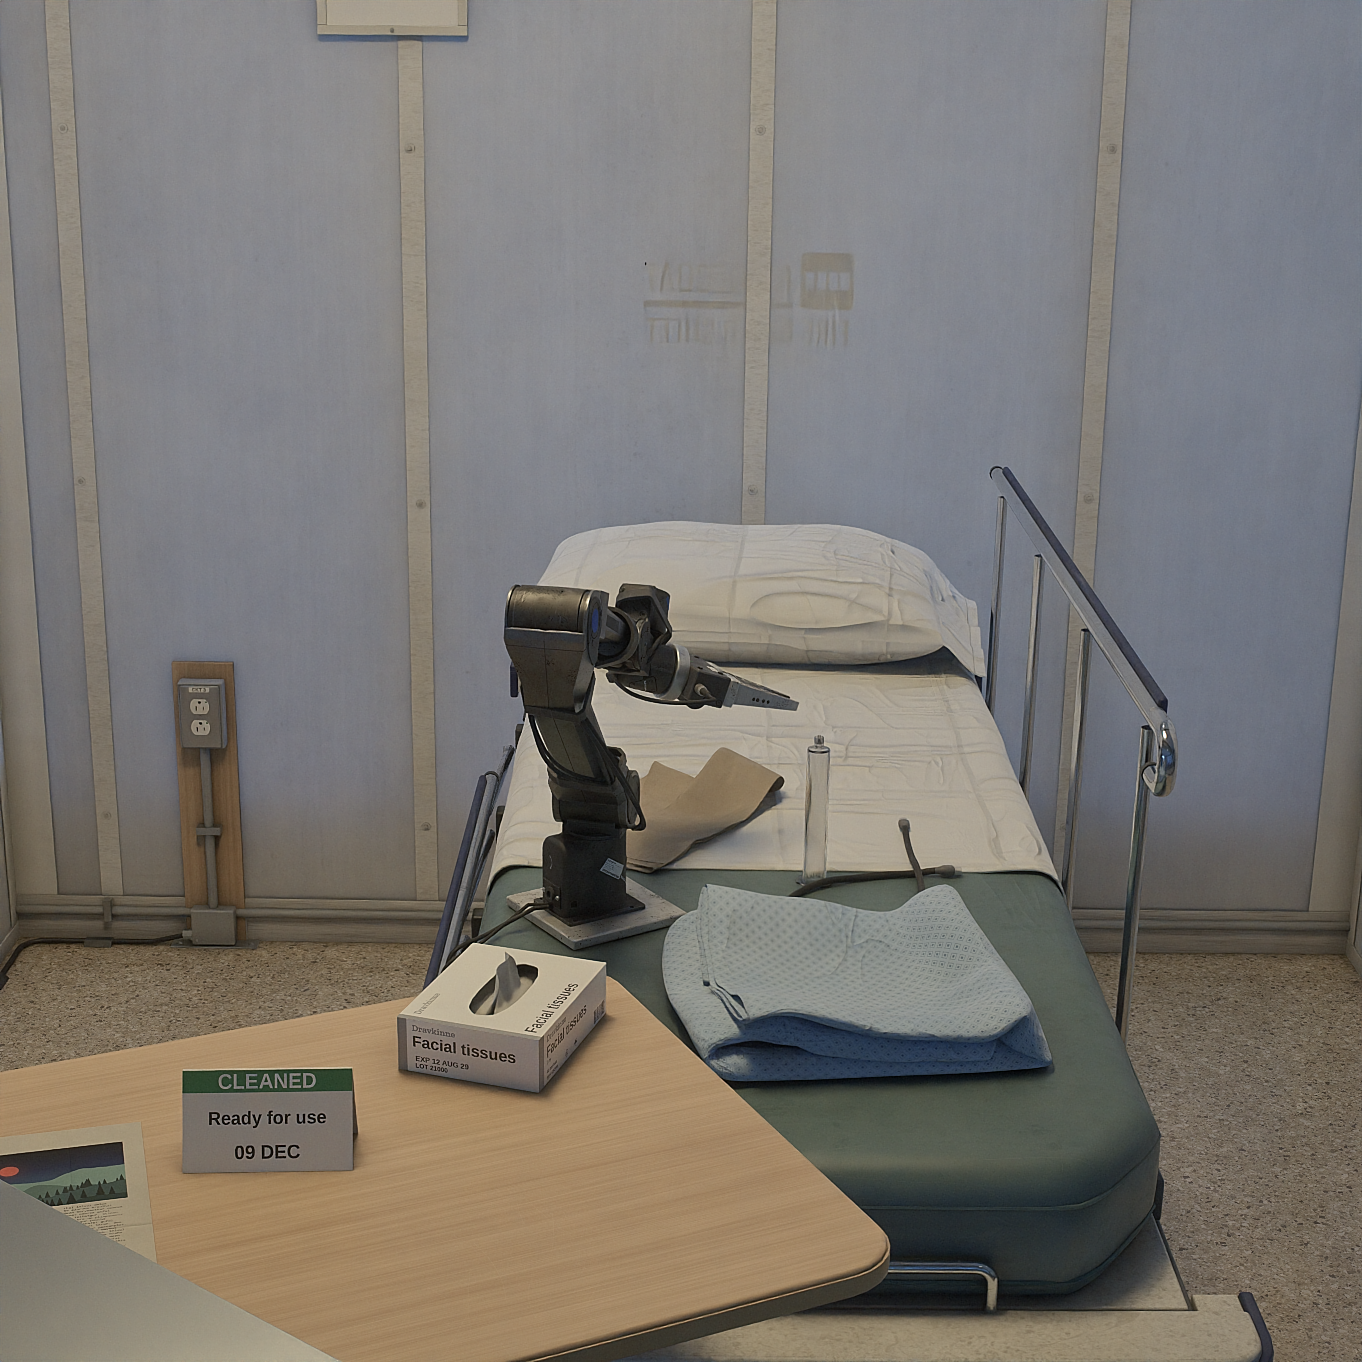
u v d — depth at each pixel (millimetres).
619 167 3702
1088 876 4073
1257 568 3902
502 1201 1530
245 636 3944
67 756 4011
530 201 3719
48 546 3895
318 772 4018
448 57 3649
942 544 3891
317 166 3702
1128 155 3692
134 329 3783
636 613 2428
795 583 3244
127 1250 916
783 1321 1871
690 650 3244
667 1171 1573
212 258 3748
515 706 3980
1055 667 3955
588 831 2333
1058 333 3780
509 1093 1682
